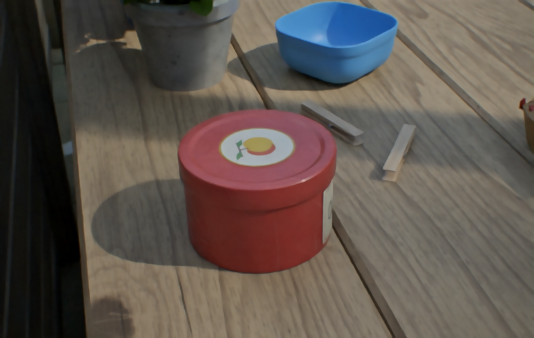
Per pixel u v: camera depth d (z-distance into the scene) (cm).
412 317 44.7
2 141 112.0
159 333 44.1
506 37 79.4
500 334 43.4
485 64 73.9
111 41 80.8
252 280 47.8
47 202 168.8
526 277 47.5
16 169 123.7
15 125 133.4
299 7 88.0
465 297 46.1
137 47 79.3
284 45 70.6
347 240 51.3
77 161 60.5
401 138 60.3
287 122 51.7
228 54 77.2
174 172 58.7
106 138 63.3
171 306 46.0
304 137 50.0
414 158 59.6
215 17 66.0
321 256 49.7
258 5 88.9
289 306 45.8
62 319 160.1
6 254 99.3
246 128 51.1
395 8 87.1
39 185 158.8
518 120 64.4
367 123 64.5
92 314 45.5
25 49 150.5
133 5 65.9
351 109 66.7
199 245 49.5
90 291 47.3
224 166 47.2
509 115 65.2
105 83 72.2
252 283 47.6
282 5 88.7
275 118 52.3
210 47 68.1
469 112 65.8
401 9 86.8
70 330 159.6
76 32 83.1
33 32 149.2
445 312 45.0
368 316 44.9
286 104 67.8
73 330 159.6
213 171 46.7
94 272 48.8
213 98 69.1
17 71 152.2
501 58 75.0
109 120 66.0
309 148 48.8
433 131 63.1
